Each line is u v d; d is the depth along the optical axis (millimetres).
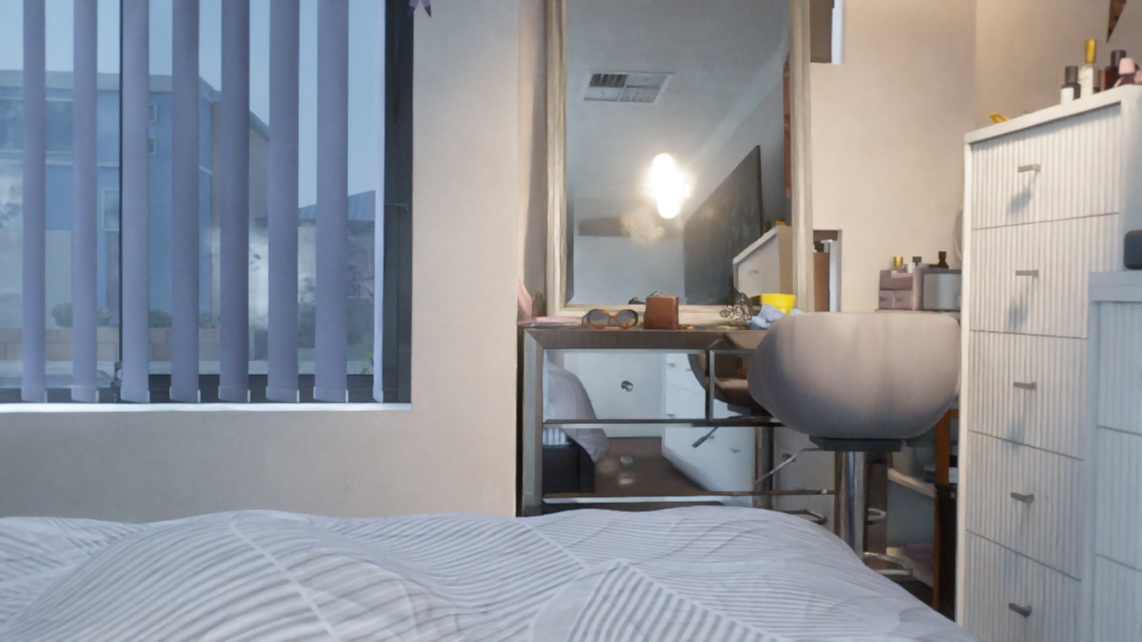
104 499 2458
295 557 916
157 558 951
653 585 1107
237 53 2517
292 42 2515
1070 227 2118
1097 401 1903
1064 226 2138
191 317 2505
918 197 3343
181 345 2536
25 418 2431
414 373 2541
